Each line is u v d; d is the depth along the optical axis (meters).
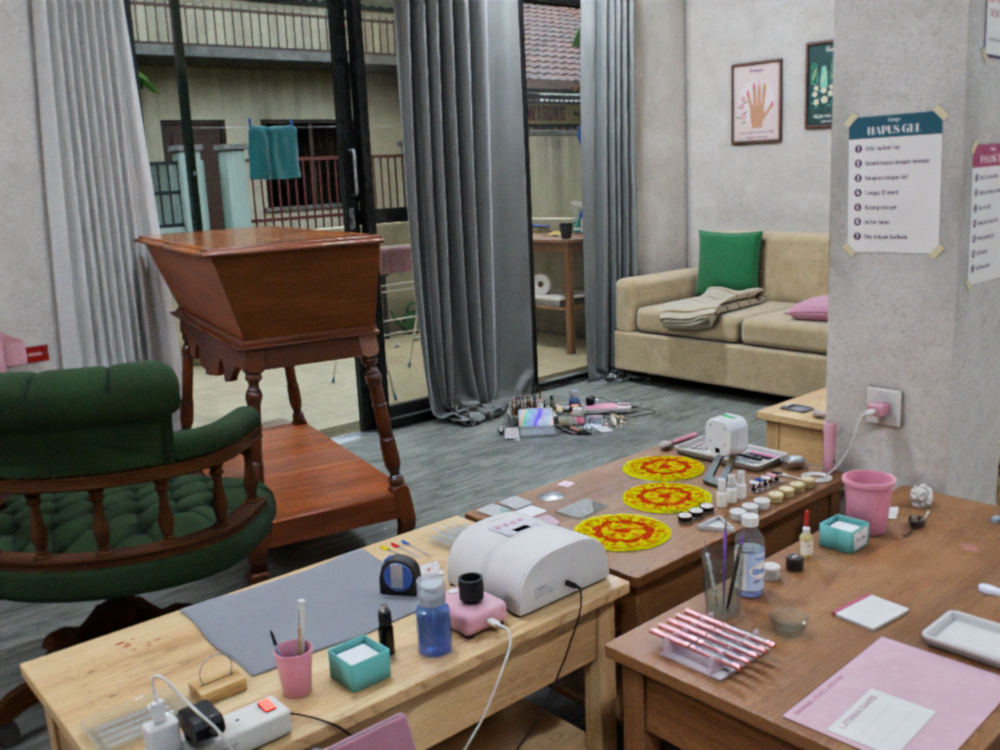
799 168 5.140
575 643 1.629
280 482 3.025
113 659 1.468
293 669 1.317
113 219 3.431
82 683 1.398
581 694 1.909
